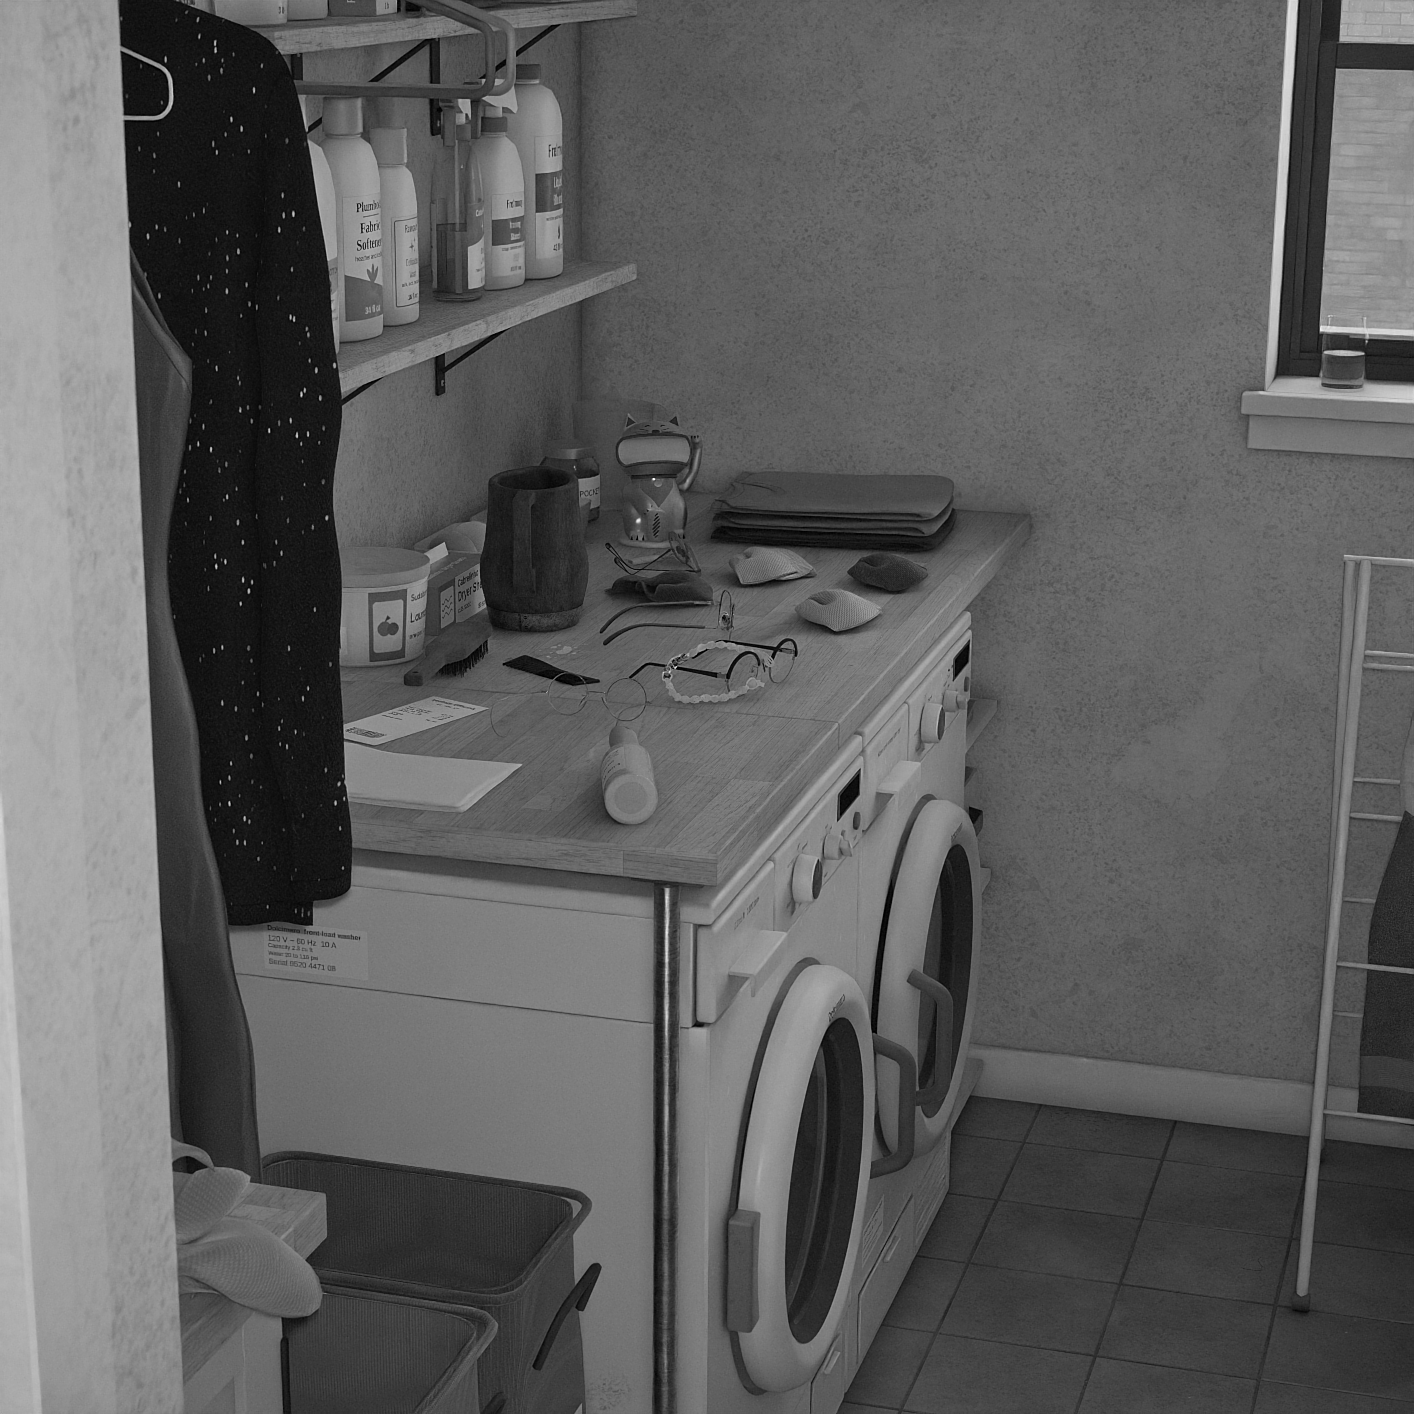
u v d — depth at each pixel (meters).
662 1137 2.707
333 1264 2.823
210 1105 2.065
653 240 4.154
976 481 4.109
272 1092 2.842
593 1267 2.655
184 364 1.910
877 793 3.289
